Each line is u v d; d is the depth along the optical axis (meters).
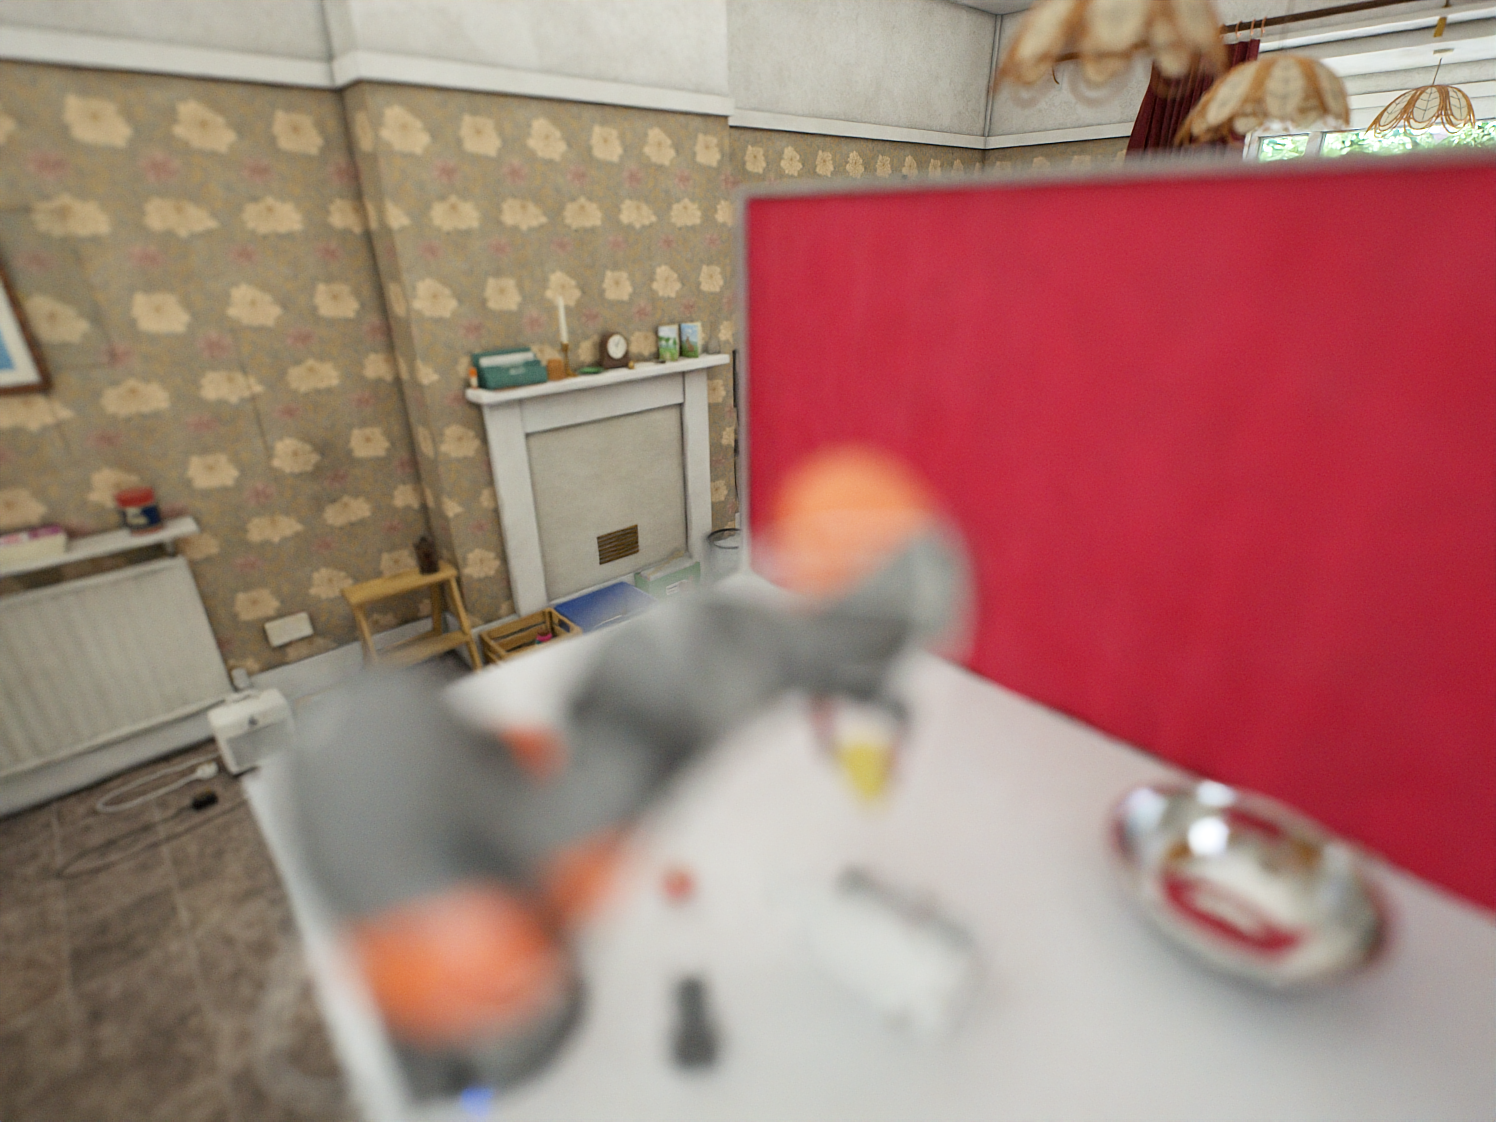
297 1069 1.709
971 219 1.380
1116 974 1.010
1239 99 2.179
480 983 0.390
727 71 3.477
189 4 2.191
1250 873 1.129
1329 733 1.174
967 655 1.696
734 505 4.040
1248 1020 0.949
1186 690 1.333
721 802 1.323
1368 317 1.000
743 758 1.432
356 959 0.381
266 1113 1.625
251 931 2.049
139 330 2.338
